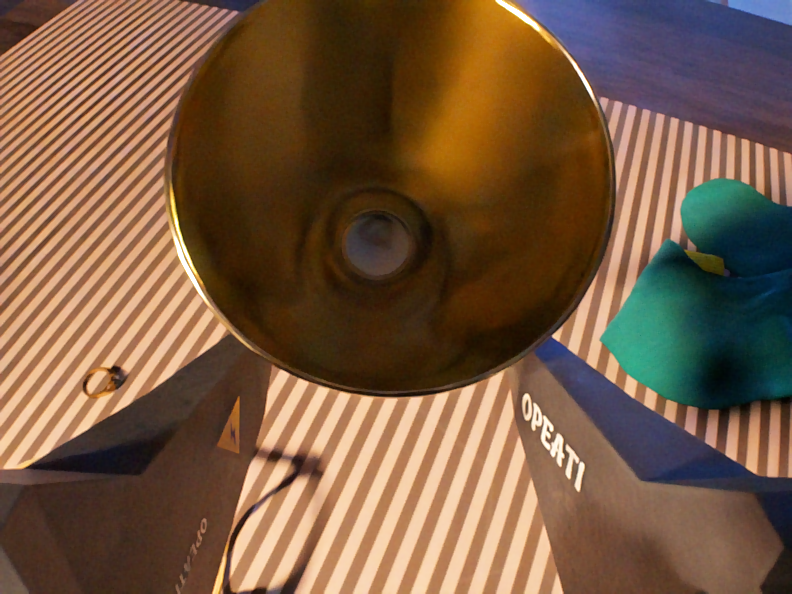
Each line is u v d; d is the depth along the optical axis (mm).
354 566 280
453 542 288
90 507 62
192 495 88
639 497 72
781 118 510
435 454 315
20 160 452
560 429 96
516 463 313
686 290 377
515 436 322
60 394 330
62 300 370
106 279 381
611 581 80
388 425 325
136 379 338
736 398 331
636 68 547
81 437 79
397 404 332
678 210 429
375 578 277
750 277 384
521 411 115
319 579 276
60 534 57
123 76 521
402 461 313
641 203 432
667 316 362
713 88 533
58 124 479
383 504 299
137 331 357
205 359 102
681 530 63
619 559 78
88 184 435
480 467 311
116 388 334
